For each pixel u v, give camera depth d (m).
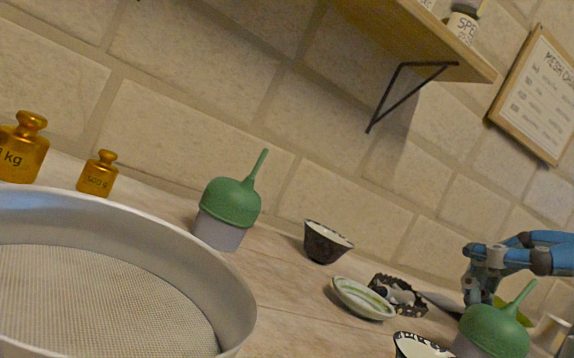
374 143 0.808
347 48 0.718
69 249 0.315
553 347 0.856
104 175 0.459
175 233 0.339
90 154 0.591
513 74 0.886
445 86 0.844
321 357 0.349
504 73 0.906
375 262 0.902
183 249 0.338
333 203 0.803
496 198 1.015
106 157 0.461
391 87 0.760
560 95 0.973
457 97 0.867
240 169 0.697
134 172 0.626
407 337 0.346
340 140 0.769
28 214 0.285
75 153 0.583
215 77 0.634
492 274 0.639
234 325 0.277
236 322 0.276
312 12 0.675
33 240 0.297
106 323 0.249
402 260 0.932
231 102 0.657
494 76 0.647
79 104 0.565
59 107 0.556
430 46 0.623
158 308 0.294
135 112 0.598
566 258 0.510
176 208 0.582
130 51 0.572
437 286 1.020
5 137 0.381
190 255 0.335
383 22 0.619
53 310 0.237
